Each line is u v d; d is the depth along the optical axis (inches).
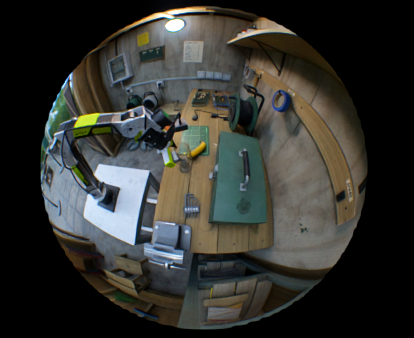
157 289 27.14
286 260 10.42
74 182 50.06
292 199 14.38
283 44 4.32
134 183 19.79
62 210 31.90
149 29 12.37
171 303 20.06
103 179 19.46
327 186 7.48
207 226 18.01
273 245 15.70
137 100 44.66
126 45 16.96
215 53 29.74
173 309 17.63
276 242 15.29
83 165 9.30
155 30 14.39
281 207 16.99
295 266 7.64
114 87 38.83
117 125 8.43
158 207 19.17
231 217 12.89
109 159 63.82
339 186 5.05
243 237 16.99
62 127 3.57
